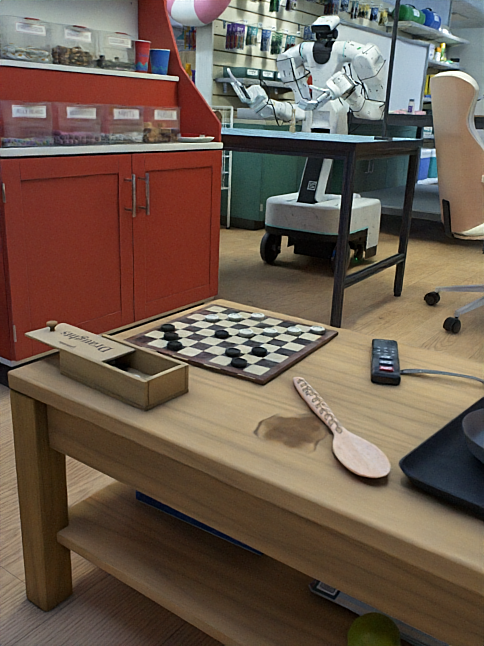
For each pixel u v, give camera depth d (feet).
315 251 12.008
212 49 14.675
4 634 3.456
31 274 6.077
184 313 4.277
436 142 8.742
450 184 8.397
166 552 3.404
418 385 3.279
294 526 2.468
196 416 2.853
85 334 3.422
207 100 15.061
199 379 3.244
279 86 16.349
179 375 3.012
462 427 2.783
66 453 3.258
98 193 6.539
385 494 2.322
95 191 6.501
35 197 5.927
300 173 16.171
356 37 15.530
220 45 14.892
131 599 3.737
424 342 8.211
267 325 4.012
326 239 11.105
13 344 6.094
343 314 9.226
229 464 2.487
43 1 7.110
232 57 15.342
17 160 5.674
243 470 2.450
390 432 2.779
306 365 3.480
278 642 2.856
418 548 2.068
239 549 3.450
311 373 3.375
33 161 5.811
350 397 3.108
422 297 10.263
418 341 8.238
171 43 8.048
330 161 11.491
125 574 3.238
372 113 10.799
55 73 6.623
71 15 7.445
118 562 3.315
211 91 14.962
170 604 3.073
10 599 3.701
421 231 16.215
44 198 6.011
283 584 3.207
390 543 2.127
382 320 9.026
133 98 7.572
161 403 2.956
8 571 3.920
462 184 8.071
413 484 2.393
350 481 2.396
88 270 6.653
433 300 9.764
